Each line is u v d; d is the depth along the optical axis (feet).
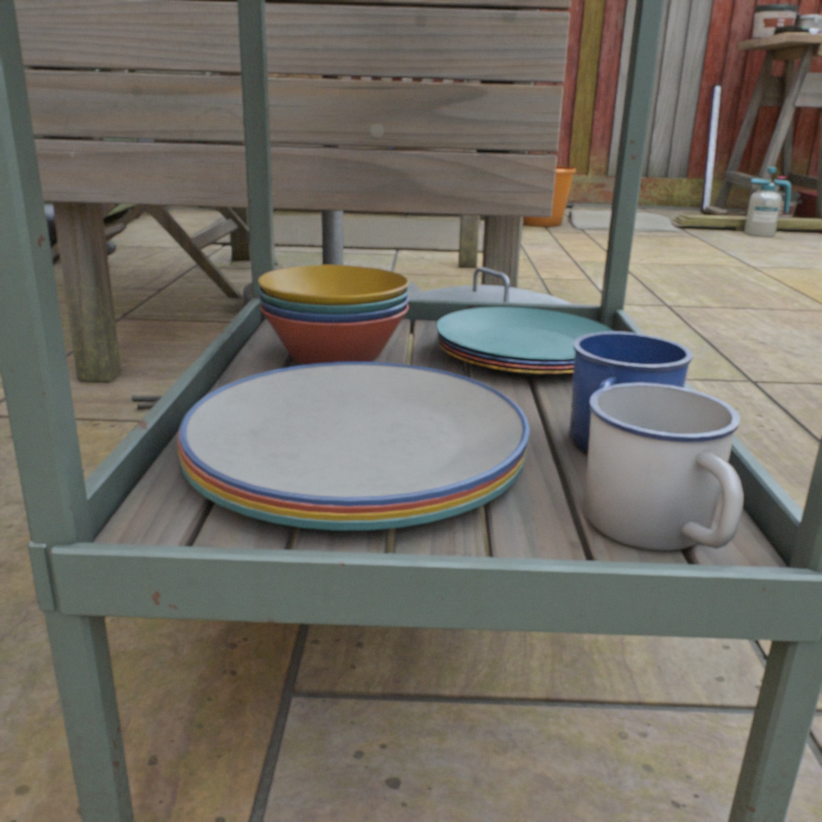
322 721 2.176
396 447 1.847
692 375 5.070
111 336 4.616
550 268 8.208
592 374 1.892
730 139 12.856
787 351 5.635
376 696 2.293
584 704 2.287
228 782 1.974
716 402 1.618
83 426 4.025
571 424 2.024
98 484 1.594
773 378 5.060
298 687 2.298
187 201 3.970
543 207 3.944
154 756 2.039
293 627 2.556
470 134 3.820
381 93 3.759
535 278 7.719
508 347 2.629
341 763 2.041
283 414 2.017
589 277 7.852
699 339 5.860
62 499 1.346
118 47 3.706
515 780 2.006
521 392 2.398
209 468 1.607
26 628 2.512
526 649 2.486
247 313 2.862
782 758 1.528
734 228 11.084
